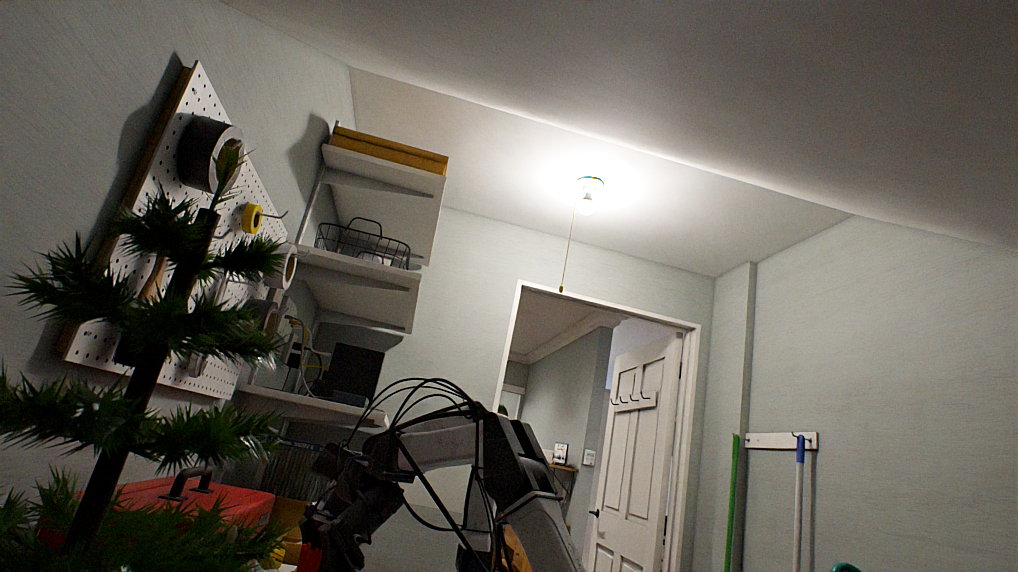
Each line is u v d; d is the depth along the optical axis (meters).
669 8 0.265
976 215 0.818
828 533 1.805
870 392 1.778
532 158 2.094
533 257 2.682
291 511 1.645
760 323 2.449
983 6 0.174
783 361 2.234
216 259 0.344
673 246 2.590
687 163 1.812
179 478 0.820
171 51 0.774
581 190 2.254
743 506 2.253
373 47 0.903
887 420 1.691
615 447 3.363
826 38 0.244
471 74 0.884
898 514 1.579
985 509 1.356
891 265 1.819
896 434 1.649
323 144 1.654
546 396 6.236
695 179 2.015
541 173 2.187
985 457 1.386
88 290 0.288
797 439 1.961
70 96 0.604
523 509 0.714
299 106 1.393
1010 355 1.386
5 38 0.505
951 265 1.606
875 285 1.865
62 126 0.603
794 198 2.008
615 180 2.129
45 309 0.648
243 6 0.841
